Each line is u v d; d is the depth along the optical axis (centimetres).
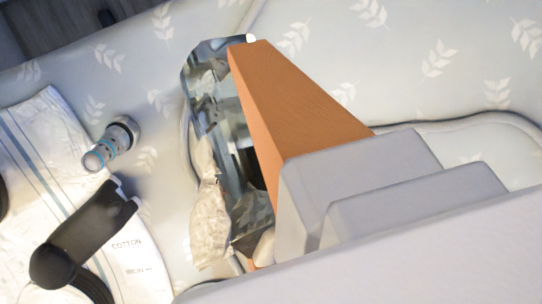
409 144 6.5
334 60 37.5
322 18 36.5
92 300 49.1
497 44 34.9
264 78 9.1
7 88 44.2
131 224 47.4
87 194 47.1
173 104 41.7
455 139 38.2
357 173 6.1
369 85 37.8
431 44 35.8
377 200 5.1
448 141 38.4
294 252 6.5
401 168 6.2
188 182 44.6
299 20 36.8
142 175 45.2
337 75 38.0
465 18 34.7
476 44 35.2
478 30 34.8
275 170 7.6
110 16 136.8
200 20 38.3
